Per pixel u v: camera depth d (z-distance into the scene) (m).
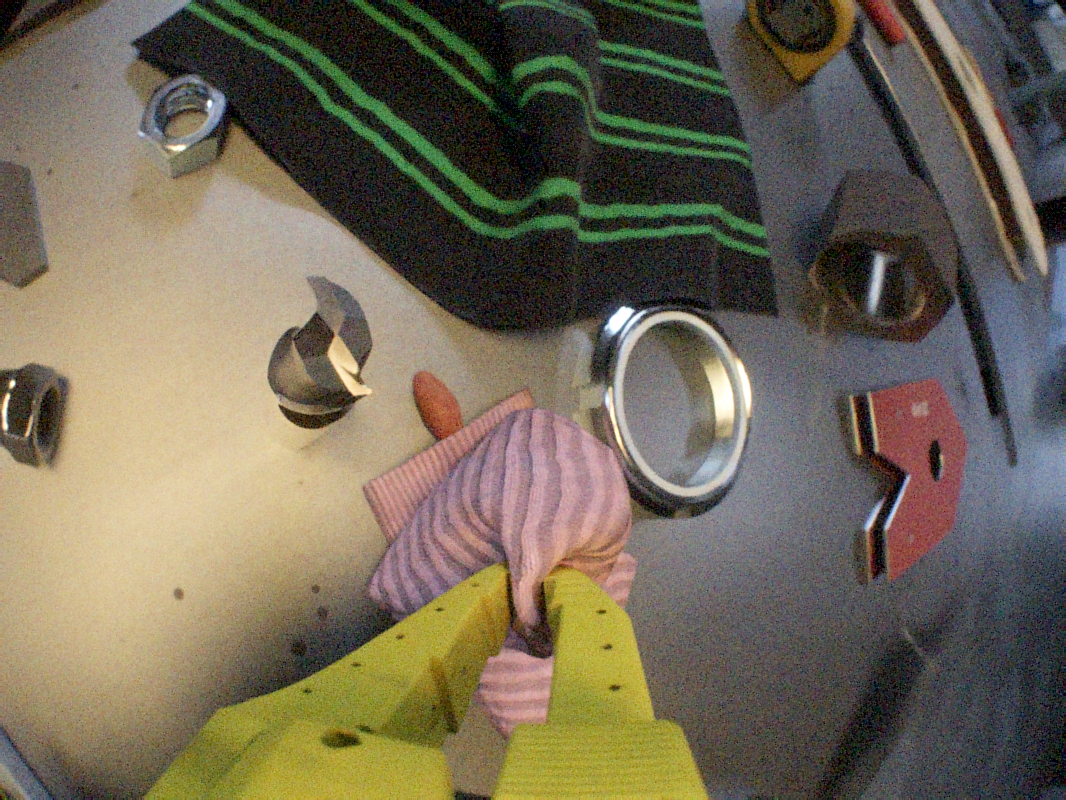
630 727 0.056
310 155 0.170
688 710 0.221
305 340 0.087
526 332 0.205
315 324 0.088
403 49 0.192
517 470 0.131
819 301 0.291
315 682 0.079
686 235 0.229
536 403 0.204
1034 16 8.277
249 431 0.159
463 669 0.097
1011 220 0.517
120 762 0.121
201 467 0.150
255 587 0.154
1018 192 0.519
